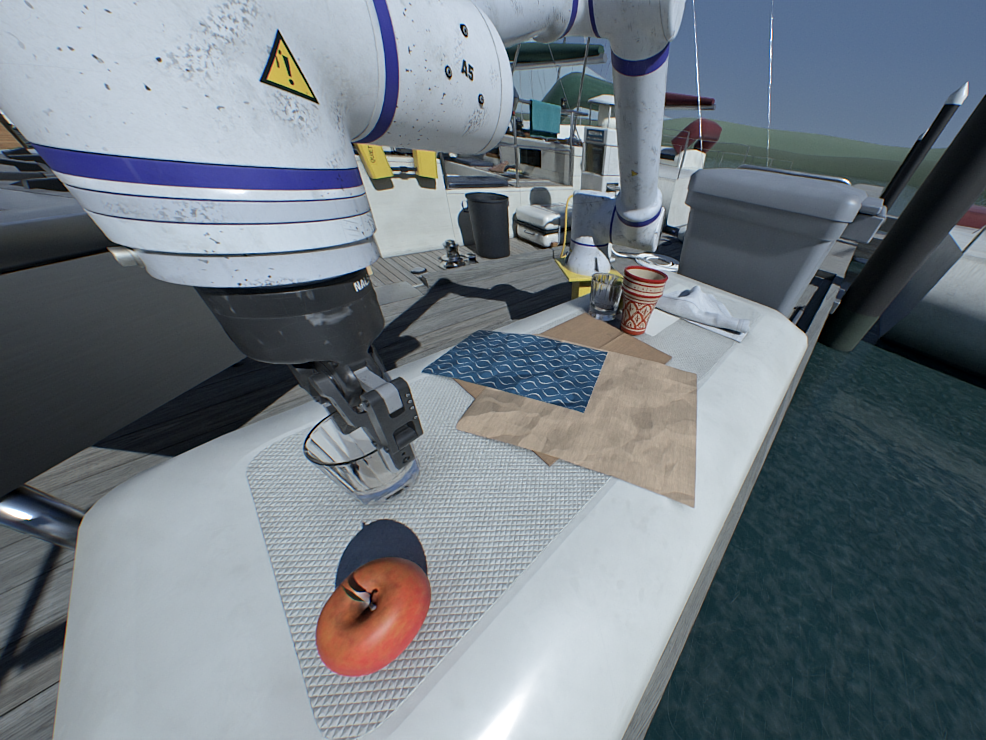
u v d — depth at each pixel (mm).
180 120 101
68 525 483
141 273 517
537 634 218
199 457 295
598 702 218
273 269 136
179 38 94
